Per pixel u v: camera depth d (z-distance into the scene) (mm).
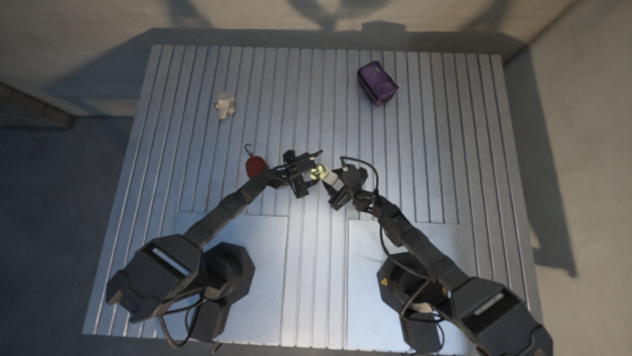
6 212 1747
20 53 1214
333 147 890
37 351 1529
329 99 925
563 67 923
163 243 394
